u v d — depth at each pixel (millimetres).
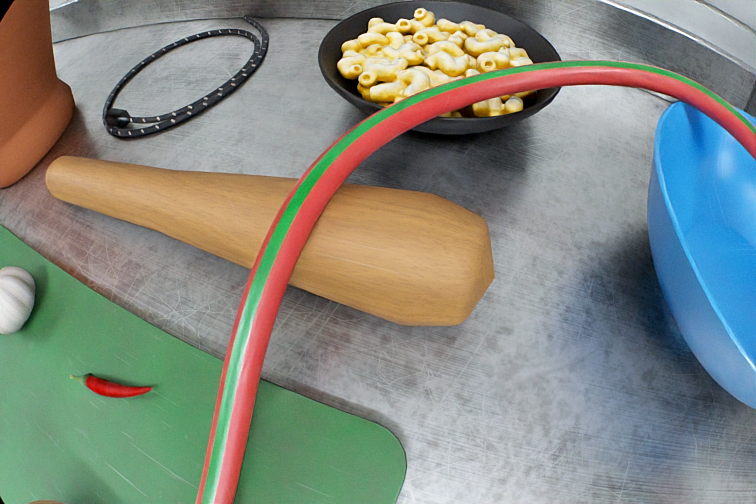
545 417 156
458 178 222
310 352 173
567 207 212
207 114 259
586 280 189
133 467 132
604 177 224
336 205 151
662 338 171
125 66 318
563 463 145
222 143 242
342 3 307
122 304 184
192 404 149
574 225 206
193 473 134
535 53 240
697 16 208
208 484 116
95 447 134
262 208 157
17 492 111
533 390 163
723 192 189
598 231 204
